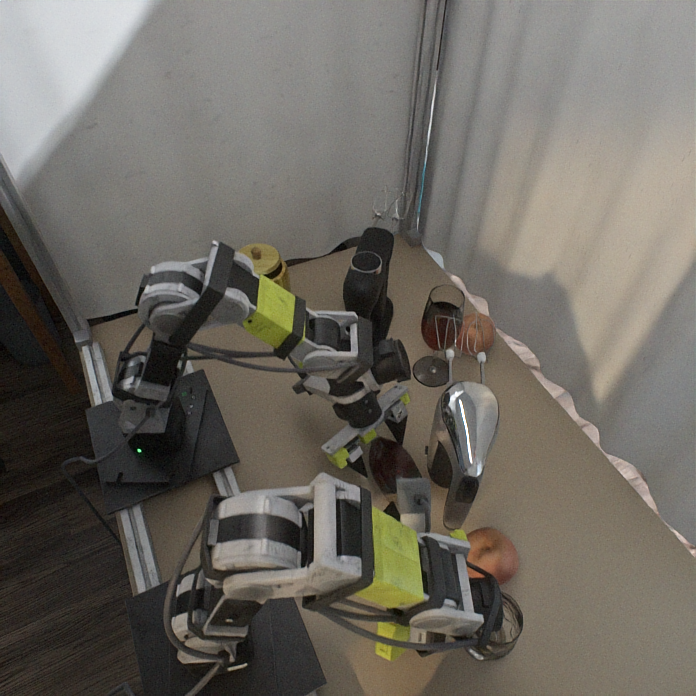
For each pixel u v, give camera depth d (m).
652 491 0.899
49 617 1.571
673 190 0.706
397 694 0.724
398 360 0.768
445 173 1.138
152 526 0.863
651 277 0.766
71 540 1.710
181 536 0.854
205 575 0.463
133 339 0.798
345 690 0.726
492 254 1.102
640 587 0.813
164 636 0.732
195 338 1.110
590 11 0.710
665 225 0.730
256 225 1.147
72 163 0.907
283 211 1.165
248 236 1.156
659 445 0.874
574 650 0.760
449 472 0.835
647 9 0.658
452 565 0.580
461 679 0.736
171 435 0.867
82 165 0.914
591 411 0.974
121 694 1.455
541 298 1.012
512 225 1.007
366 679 0.735
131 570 0.821
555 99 0.813
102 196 0.963
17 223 0.890
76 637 1.539
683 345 0.741
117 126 0.900
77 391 2.049
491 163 0.997
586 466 0.937
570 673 0.742
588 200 0.835
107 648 1.522
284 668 0.710
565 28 0.776
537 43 0.813
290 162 1.086
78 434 1.948
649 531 0.867
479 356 0.842
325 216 1.199
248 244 1.171
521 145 0.925
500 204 1.018
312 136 1.052
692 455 0.801
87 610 1.583
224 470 0.892
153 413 0.789
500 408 1.010
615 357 0.875
